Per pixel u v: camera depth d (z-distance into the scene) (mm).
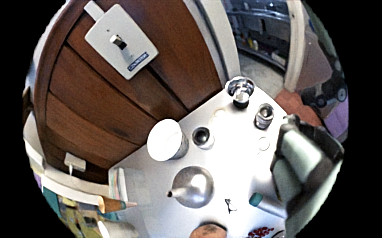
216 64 262
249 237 59
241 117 229
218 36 187
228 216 124
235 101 234
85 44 90
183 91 261
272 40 986
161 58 183
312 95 51
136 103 233
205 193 154
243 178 160
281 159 62
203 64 226
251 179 150
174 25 142
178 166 244
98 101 180
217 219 129
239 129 218
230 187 162
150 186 245
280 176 51
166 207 191
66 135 170
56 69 67
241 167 174
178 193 132
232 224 107
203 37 180
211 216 139
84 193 174
